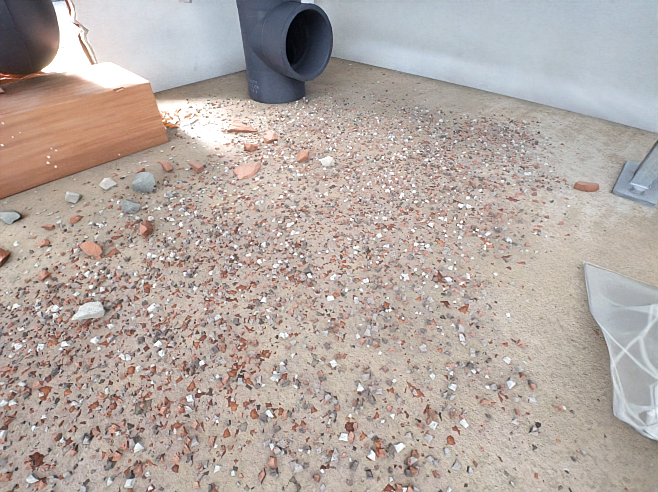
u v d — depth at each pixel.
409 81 0.819
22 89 0.480
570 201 0.421
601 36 0.579
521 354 0.260
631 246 0.355
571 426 0.219
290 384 0.243
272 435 0.217
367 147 0.538
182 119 0.630
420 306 0.297
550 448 0.209
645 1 0.518
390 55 0.888
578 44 0.608
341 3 0.909
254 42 0.618
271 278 0.323
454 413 0.227
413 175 0.470
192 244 0.361
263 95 0.689
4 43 0.398
